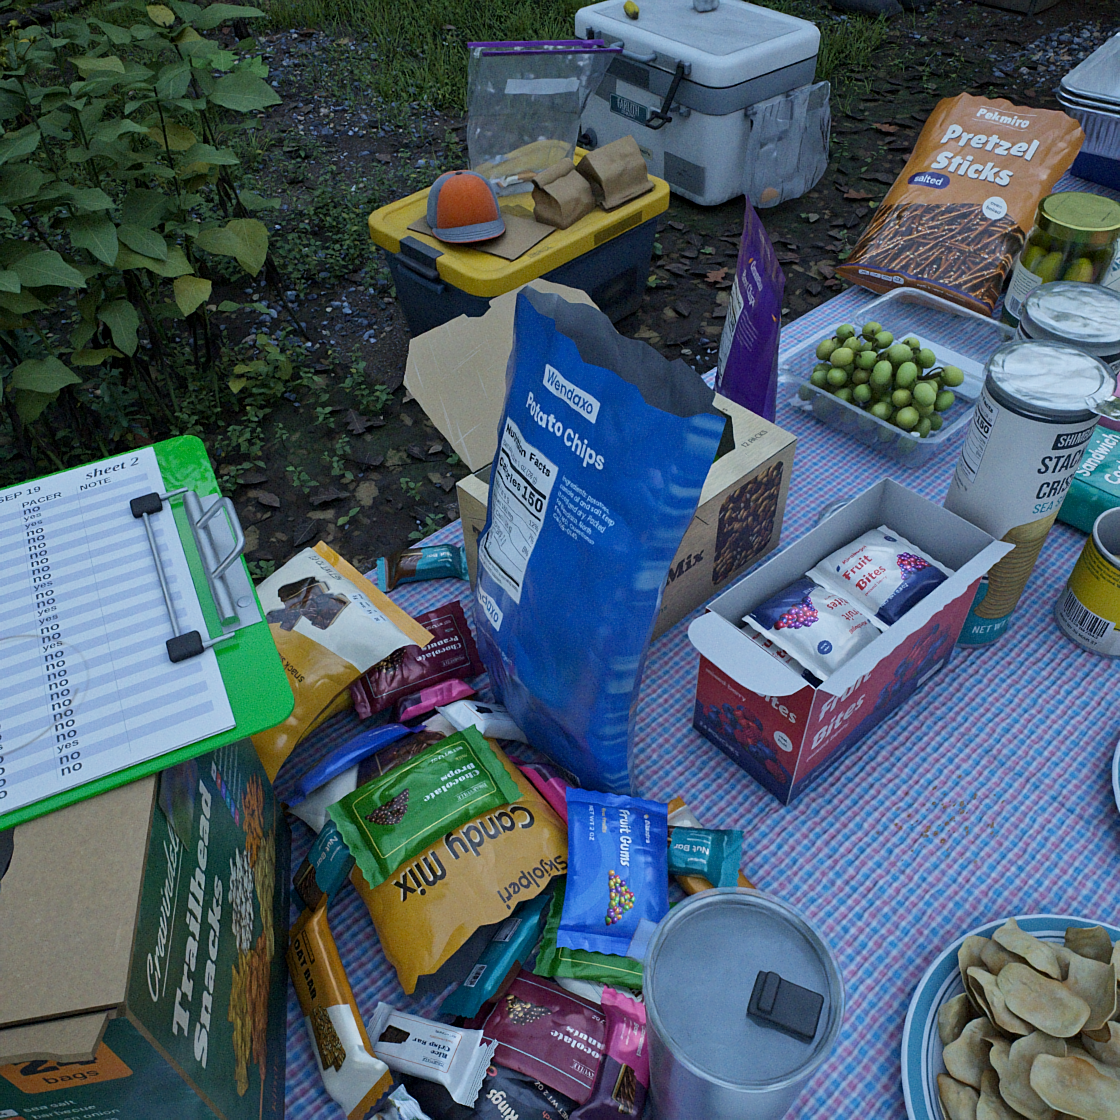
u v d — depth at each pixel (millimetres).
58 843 406
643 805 659
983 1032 556
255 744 666
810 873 659
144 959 388
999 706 748
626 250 2351
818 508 910
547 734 673
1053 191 1342
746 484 773
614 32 2849
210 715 442
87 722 442
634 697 624
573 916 595
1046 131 1133
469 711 686
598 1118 532
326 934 601
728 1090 411
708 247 2777
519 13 4074
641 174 2298
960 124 1170
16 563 512
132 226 1918
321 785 672
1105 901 639
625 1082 539
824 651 652
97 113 2072
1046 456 649
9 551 518
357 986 616
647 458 522
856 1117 556
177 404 2175
